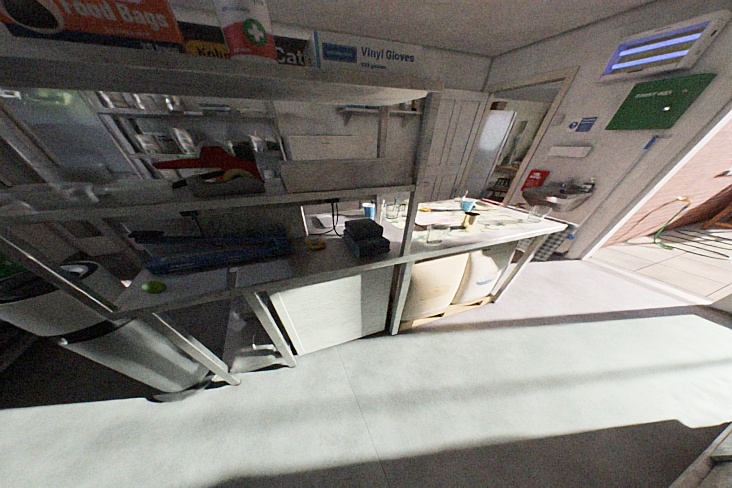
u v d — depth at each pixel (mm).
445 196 3421
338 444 901
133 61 311
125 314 580
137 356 817
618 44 1553
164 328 694
